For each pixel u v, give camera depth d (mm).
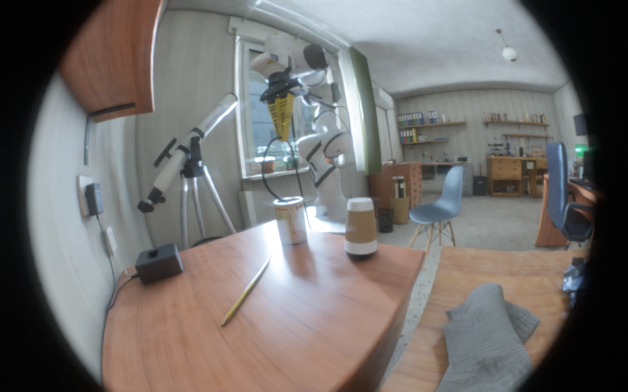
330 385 88
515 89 1527
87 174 158
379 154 2229
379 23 1286
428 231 1831
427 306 172
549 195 395
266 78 421
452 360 71
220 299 216
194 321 161
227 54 1077
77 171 113
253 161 1411
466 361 57
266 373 102
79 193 119
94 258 138
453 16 741
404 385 76
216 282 261
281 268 306
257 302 214
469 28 792
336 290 228
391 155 3592
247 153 1377
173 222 932
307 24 1360
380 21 1245
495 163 2245
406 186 2322
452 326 103
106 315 97
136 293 182
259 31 1218
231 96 841
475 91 2477
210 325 160
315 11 1142
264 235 486
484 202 2261
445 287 192
